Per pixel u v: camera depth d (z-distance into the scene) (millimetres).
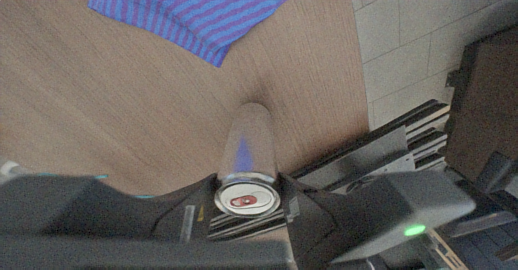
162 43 173
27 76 186
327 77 202
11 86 192
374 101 1022
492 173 897
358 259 58
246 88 210
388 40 800
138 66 187
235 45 179
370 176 252
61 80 191
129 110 223
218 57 184
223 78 201
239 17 149
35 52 169
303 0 153
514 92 663
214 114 232
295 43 178
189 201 73
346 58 188
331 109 230
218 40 149
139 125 239
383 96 1000
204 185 97
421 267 148
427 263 133
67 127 237
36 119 226
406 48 822
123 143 260
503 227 1374
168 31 164
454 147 1114
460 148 1066
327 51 183
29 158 280
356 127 250
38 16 148
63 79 191
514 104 679
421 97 1004
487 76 746
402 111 1069
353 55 186
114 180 322
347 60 189
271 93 215
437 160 262
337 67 195
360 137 260
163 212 52
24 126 233
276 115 235
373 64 879
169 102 218
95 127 239
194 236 79
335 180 273
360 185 251
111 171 304
